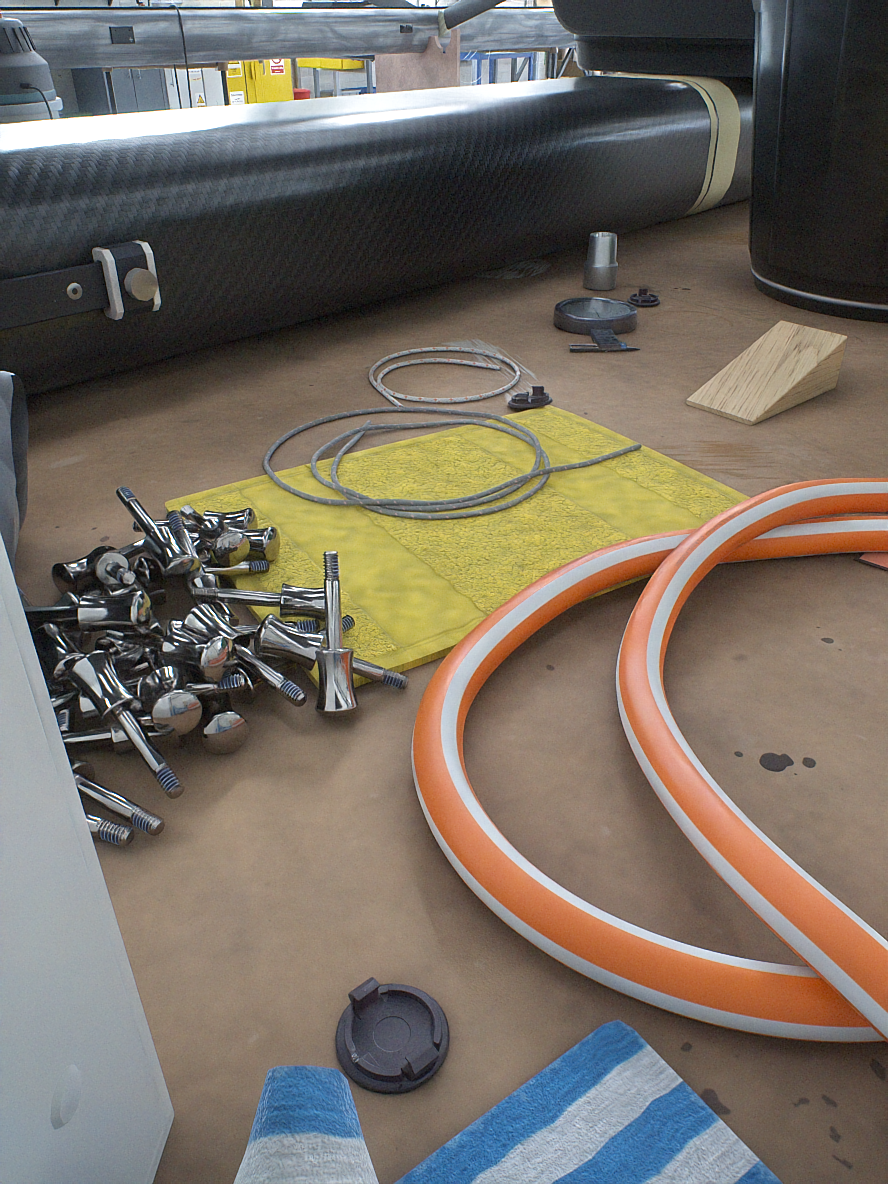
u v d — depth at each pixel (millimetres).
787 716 332
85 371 568
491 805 295
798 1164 204
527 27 5343
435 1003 234
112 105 4846
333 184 640
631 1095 212
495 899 249
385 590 397
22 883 140
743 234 1036
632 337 713
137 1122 190
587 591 380
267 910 261
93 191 526
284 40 4243
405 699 341
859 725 328
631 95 890
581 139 821
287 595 363
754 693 343
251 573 404
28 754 140
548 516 453
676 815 266
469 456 515
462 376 638
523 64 8672
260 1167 144
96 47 3656
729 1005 221
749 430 557
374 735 324
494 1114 209
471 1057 225
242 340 708
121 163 542
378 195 670
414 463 508
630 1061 219
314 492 477
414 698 341
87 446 537
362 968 245
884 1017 202
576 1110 209
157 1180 201
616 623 383
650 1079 215
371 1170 150
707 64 1025
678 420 570
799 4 667
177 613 389
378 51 4676
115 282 529
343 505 461
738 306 787
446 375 640
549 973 244
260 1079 220
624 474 494
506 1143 203
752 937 253
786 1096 216
